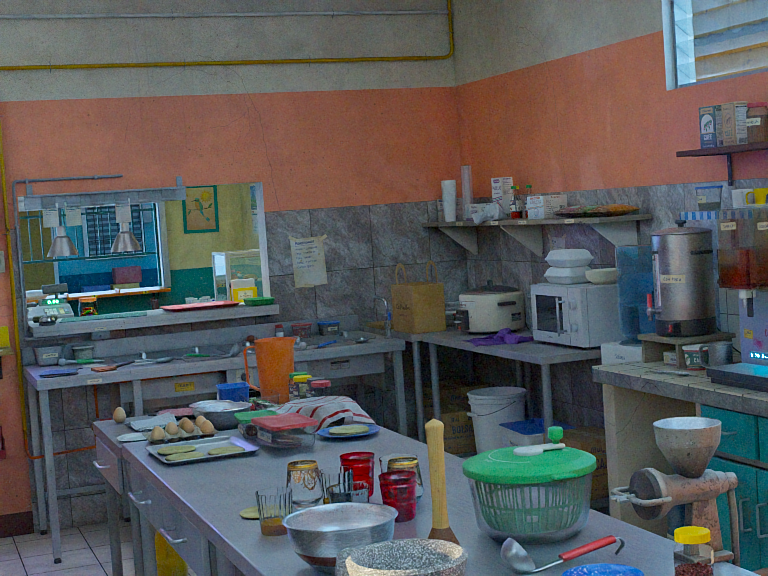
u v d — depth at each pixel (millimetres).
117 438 4078
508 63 6746
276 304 6881
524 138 6649
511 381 7039
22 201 11449
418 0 7293
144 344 6782
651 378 4559
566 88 6194
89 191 6671
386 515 2474
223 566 2912
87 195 6654
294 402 4026
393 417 7325
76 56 6624
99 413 6728
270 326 7026
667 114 5411
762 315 4281
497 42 6845
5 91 6504
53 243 6646
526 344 5818
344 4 7136
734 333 4789
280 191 7040
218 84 6896
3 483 6566
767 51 6926
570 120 6184
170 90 6804
